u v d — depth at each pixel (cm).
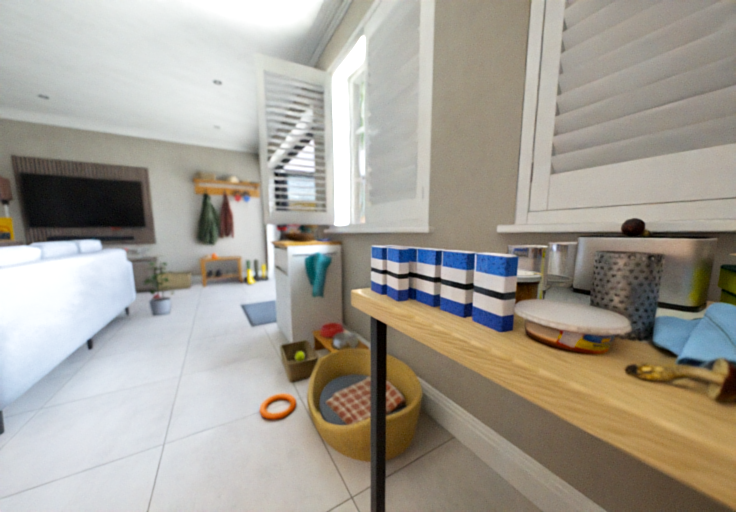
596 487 70.8
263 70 181.4
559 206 74.2
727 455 16.5
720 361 21.6
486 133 91.5
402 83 129.0
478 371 32.3
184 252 436.4
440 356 118.6
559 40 71.4
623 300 32.6
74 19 186.4
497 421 95.6
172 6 176.2
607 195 65.0
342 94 215.4
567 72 69.7
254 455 103.2
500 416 94.4
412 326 42.9
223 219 449.2
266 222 193.5
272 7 177.5
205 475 94.8
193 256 443.5
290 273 182.1
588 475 72.2
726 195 50.0
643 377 24.0
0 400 109.4
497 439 95.3
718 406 20.5
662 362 27.3
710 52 50.9
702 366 22.6
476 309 39.4
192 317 271.8
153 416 125.5
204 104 311.2
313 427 117.8
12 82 263.6
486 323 37.7
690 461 17.8
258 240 493.5
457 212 104.7
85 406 133.0
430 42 110.9
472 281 41.5
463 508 83.0
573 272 62.0
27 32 198.2
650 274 31.3
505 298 35.0
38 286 134.6
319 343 194.7
